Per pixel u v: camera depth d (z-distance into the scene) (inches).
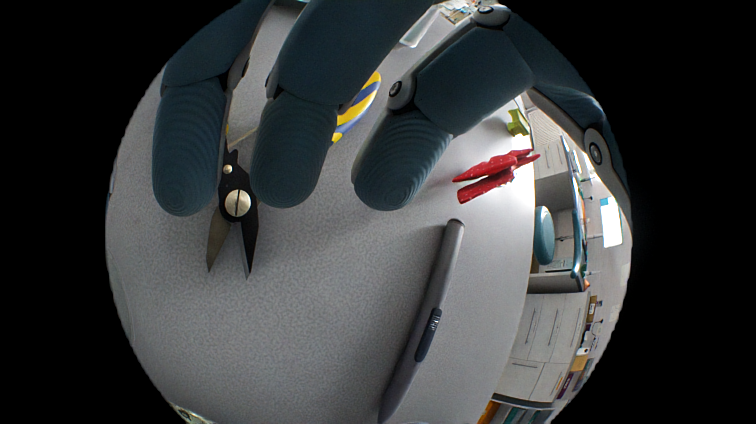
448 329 5.45
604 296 38.54
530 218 8.75
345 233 4.47
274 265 3.77
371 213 4.80
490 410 51.02
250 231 3.32
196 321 2.90
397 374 4.30
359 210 4.68
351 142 4.79
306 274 4.02
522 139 10.03
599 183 53.38
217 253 3.11
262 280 3.63
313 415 3.55
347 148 4.73
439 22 9.03
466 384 5.68
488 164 4.91
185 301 2.86
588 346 35.42
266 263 3.71
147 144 2.52
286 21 4.28
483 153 7.30
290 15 4.35
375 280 4.65
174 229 2.92
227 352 3.08
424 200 5.53
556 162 57.83
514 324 7.25
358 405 4.04
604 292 39.31
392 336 4.66
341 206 4.50
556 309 48.39
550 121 83.10
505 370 53.04
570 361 32.99
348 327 4.24
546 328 48.47
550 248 41.75
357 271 4.49
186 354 2.62
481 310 6.19
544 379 38.06
